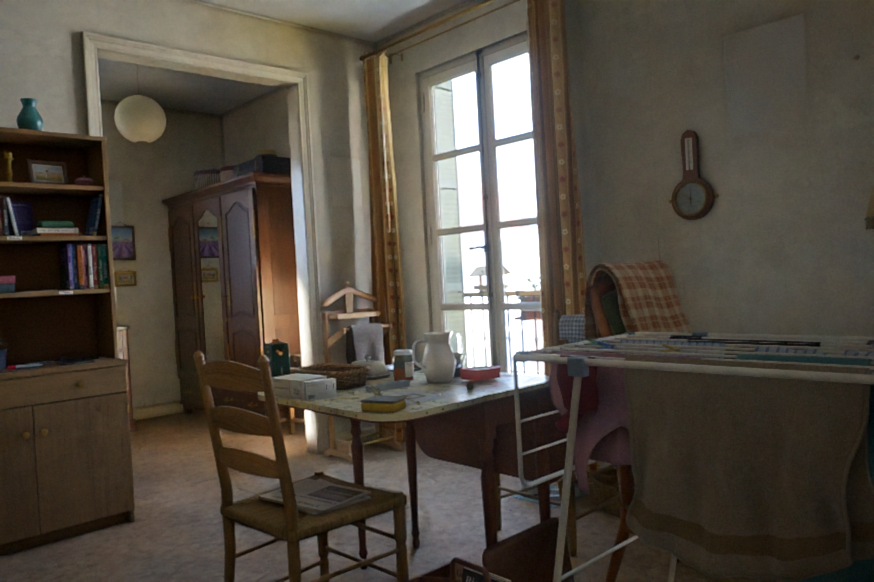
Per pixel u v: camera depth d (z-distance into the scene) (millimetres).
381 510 2073
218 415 2029
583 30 3656
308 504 2061
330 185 4635
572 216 3483
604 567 2569
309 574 2651
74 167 3540
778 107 2959
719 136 3152
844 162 2785
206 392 2090
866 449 1088
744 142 3071
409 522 3157
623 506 2156
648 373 1325
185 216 5982
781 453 1150
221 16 4136
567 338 3175
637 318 2183
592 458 1543
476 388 2222
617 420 1449
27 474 3054
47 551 3044
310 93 4549
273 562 2785
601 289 2222
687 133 3241
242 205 5215
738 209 3105
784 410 1139
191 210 5886
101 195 3418
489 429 2143
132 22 3779
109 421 3293
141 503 3666
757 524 1181
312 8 4237
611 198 3582
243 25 4233
